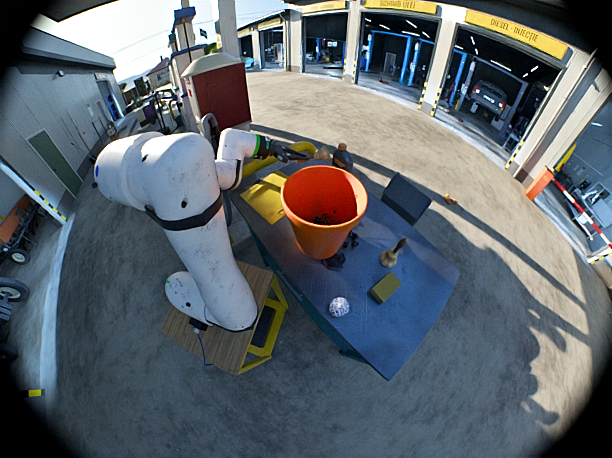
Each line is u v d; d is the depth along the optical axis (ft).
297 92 16.133
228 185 1.920
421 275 2.156
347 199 2.165
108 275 4.308
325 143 9.291
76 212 6.326
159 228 5.859
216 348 1.687
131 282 4.367
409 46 21.712
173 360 3.164
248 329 1.341
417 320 1.786
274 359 3.619
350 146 9.203
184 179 0.554
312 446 2.041
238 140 1.913
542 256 4.697
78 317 2.812
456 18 5.748
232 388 2.998
